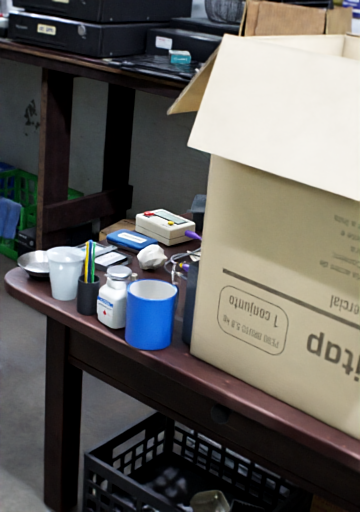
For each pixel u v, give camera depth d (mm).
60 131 2603
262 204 1112
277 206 1095
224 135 1068
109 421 2035
